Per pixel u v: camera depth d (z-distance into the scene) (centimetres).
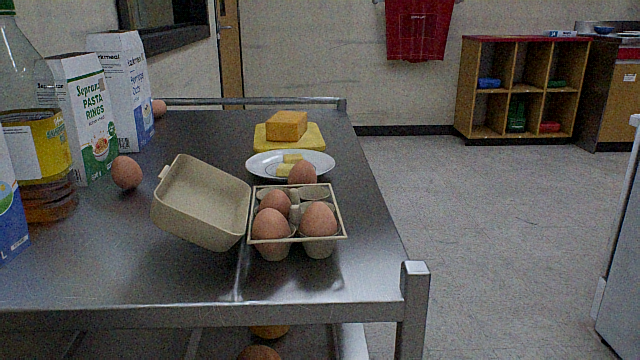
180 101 125.4
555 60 400.9
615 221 154.1
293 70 397.0
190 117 113.1
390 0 368.8
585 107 377.0
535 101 384.2
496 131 394.4
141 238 54.2
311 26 384.4
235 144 90.9
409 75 402.6
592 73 367.2
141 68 89.0
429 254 220.5
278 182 71.3
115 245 52.6
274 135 88.6
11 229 49.3
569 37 361.5
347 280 45.8
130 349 84.3
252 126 104.5
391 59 386.8
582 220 255.0
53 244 52.9
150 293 43.8
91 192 67.6
